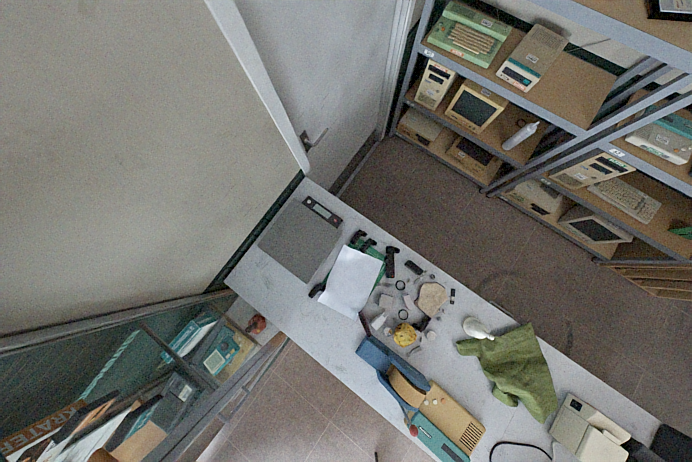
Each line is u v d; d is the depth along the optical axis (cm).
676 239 133.2
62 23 27.1
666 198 138.3
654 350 169.7
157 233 57.3
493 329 93.9
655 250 154.7
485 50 113.2
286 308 98.9
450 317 95.5
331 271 101.0
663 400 163.0
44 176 33.6
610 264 175.9
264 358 82.6
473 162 182.2
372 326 96.0
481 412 88.1
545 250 187.6
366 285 99.2
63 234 40.0
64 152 33.9
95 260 47.8
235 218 83.5
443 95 145.8
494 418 87.5
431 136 185.5
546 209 169.5
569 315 176.9
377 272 100.1
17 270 37.5
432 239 193.2
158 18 34.0
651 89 109.7
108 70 32.8
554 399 84.7
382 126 190.5
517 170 152.6
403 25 108.7
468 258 188.8
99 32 30.0
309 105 90.9
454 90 159.6
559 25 110.6
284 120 72.2
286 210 103.3
